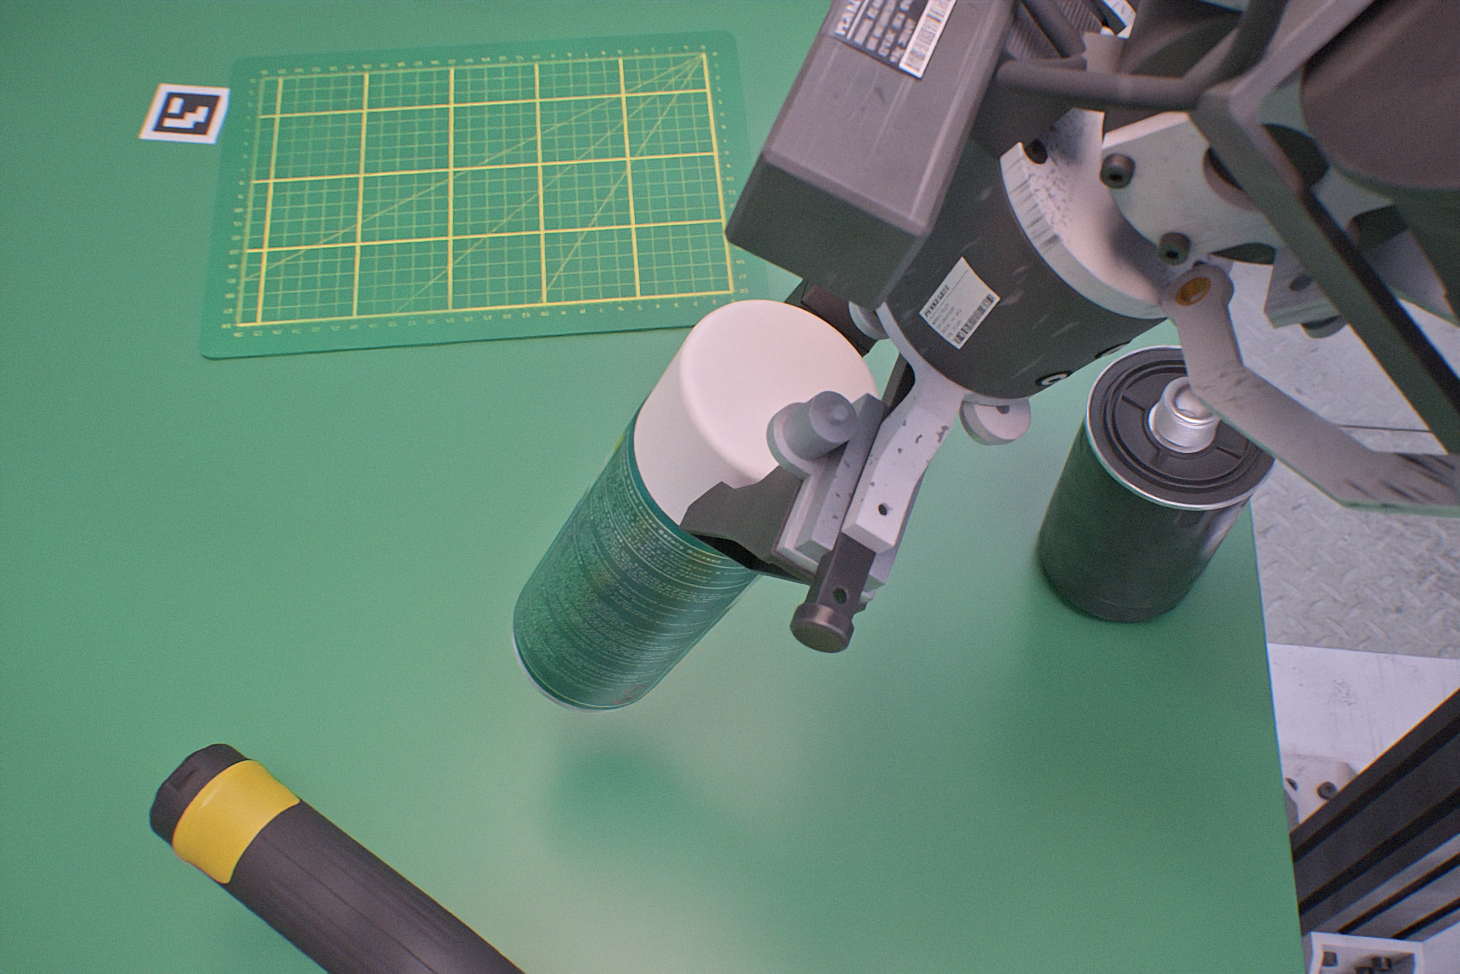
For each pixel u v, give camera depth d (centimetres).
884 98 23.4
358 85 84.0
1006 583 68.2
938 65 24.0
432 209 79.2
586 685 50.1
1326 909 76.4
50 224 78.7
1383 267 25.2
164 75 84.5
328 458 71.3
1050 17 24.7
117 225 78.7
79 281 76.7
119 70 84.7
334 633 66.4
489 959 47.5
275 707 64.6
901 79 23.7
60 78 84.3
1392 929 76.4
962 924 60.0
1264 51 17.9
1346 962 80.8
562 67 84.9
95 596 67.3
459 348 74.8
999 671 65.9
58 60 85.0
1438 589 150.6
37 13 87.1
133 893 60.3
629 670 48.6
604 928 59.8
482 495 70.3
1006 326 29.1
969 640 66.6
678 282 76.8
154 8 87.4
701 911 60.2
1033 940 59.7
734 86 84.3
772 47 86.3
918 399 30.7
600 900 60.4
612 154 81.5
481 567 68.3
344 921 47.0
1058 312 28.1
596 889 60.6
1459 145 15.9
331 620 66.8
